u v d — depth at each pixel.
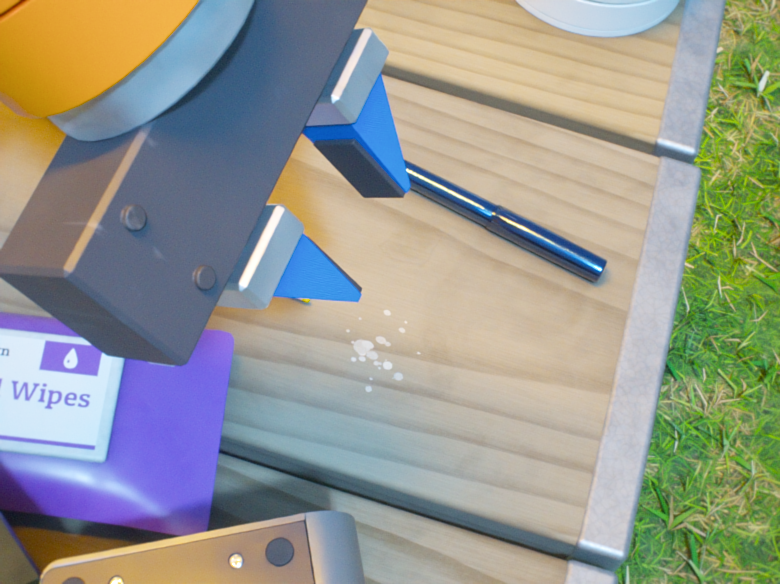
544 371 0.618
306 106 0.332
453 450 0.593
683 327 1.499
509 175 0.672
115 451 0.536
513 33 0.721
